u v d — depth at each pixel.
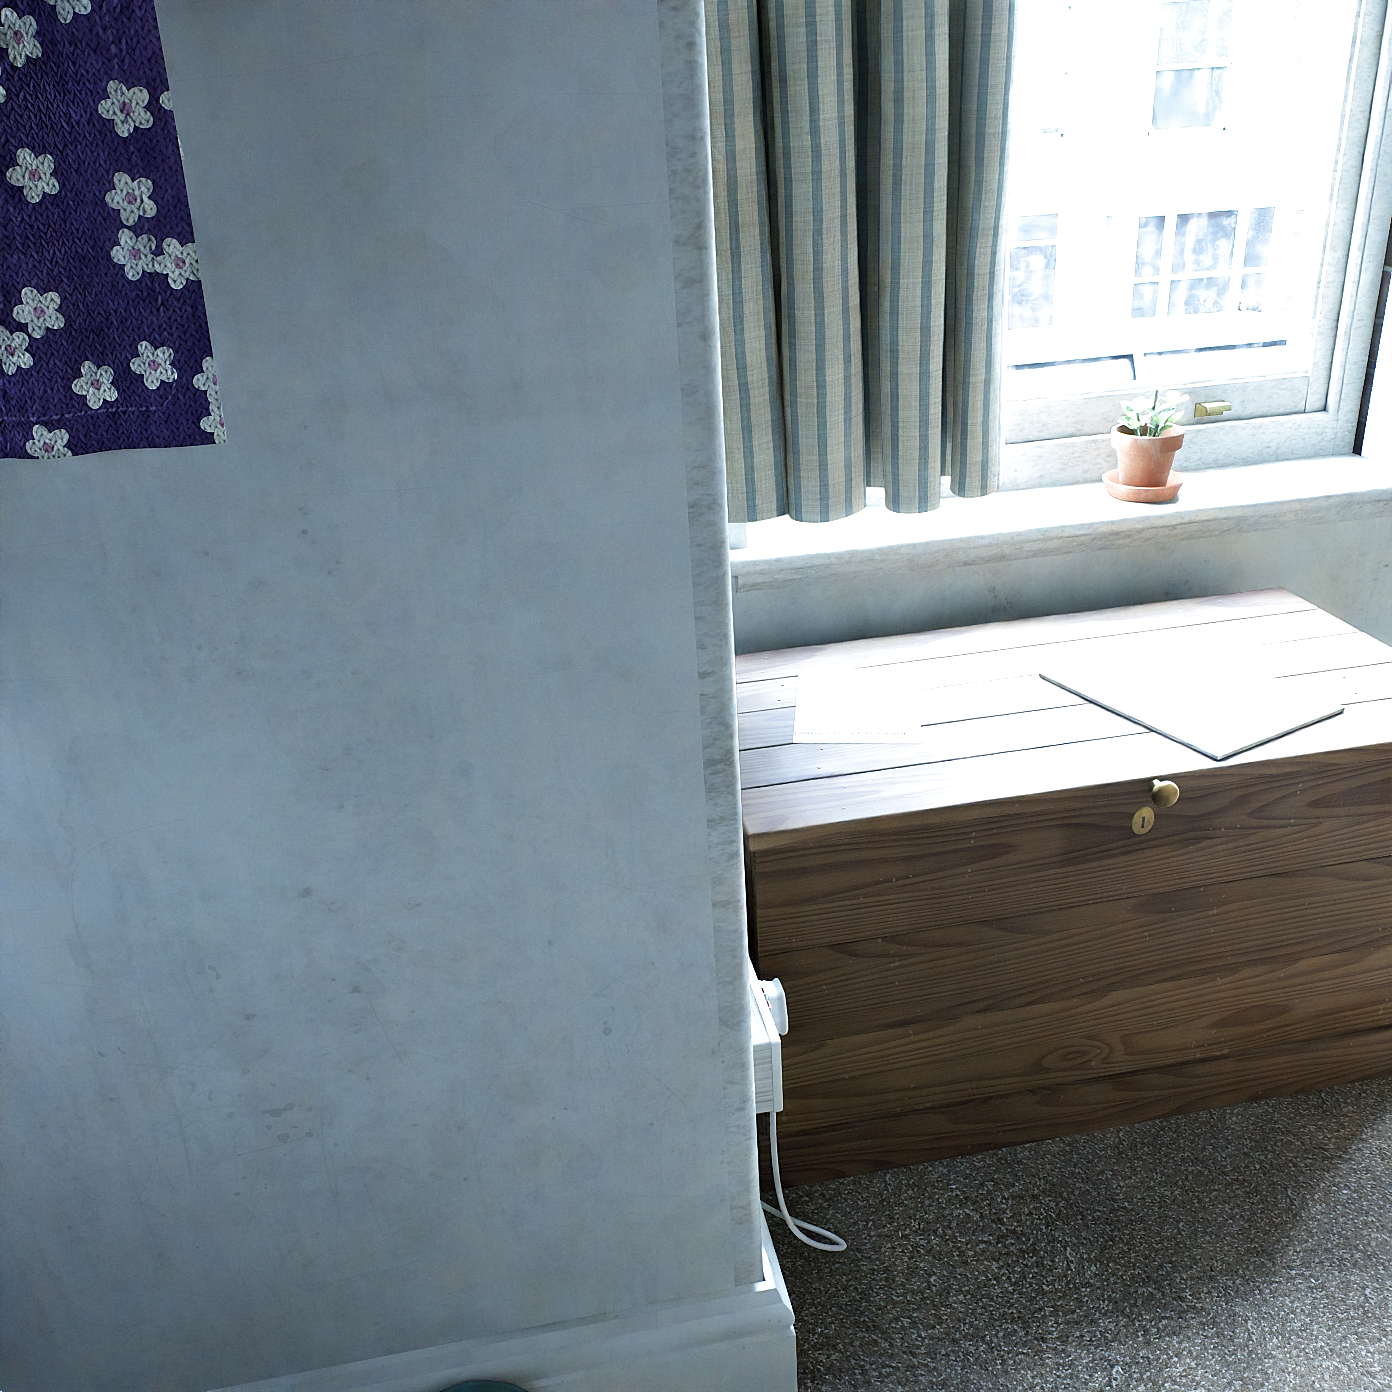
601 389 0.825
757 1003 1.199
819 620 1.808
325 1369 1.134
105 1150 0.997
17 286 0.443
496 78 0.740
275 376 0.785
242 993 0.961
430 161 0.751
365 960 0.969
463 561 0.855
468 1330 1.149
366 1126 1.034
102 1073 0.968
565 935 0.993
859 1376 1.284
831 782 1.380
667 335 0.818
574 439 0.835
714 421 0.848
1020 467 1.908
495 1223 1.102
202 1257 1.059
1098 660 1.616
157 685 0.852
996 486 1.633
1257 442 1.963
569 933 0.993
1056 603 1.867
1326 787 1.422
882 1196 1.492
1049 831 1.377
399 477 0.824
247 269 0.757
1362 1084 1.612
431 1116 1.042
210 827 0.901
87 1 0.413
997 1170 1.518
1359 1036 1.582
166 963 0.939
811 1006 1.416
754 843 1.295
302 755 0.891
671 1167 1.113
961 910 1.399
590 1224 1.123
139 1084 0.978
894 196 1.416
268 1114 1.011
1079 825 1.381
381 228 0.762
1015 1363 1.287
